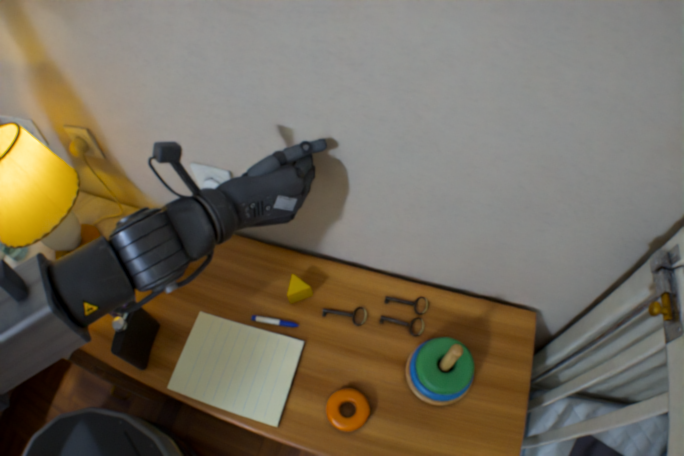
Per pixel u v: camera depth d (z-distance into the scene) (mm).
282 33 378
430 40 339
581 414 744
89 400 1104
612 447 692
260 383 580
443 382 533
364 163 507
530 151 406
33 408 1062
